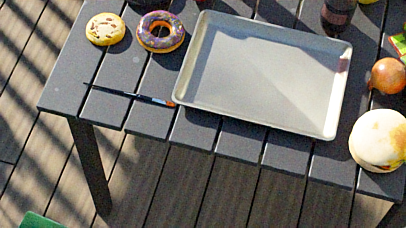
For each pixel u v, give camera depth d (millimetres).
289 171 1293
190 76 1393
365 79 1401
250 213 2013
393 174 1293
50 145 2111
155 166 2082
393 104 1372
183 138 1323
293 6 1494
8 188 2036
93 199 1903
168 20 1432
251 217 2004
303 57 1425
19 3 2390
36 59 2272
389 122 1267
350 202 2035
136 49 1427
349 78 1402
